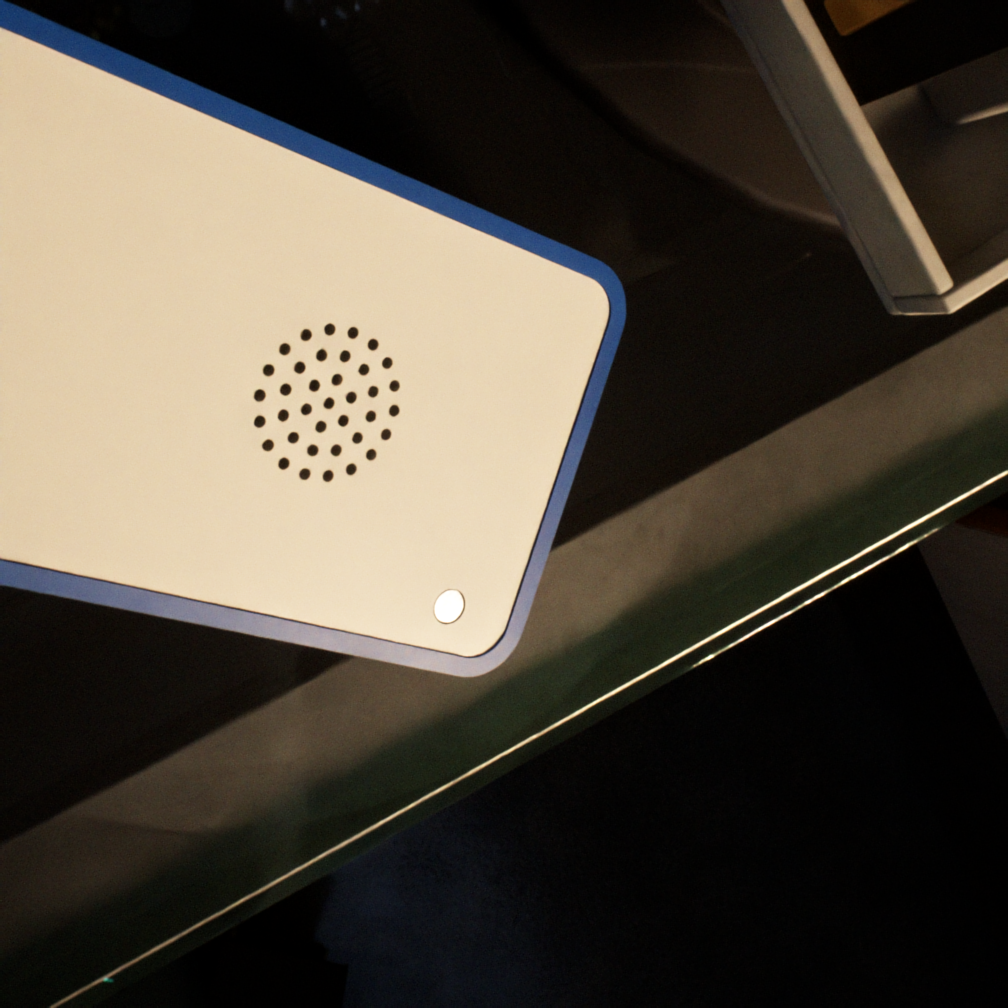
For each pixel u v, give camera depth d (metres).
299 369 0.187
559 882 1.185
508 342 0.202
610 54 0.221
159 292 0.173
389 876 1.157
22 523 0.168
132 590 0.176
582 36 0.220
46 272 0.165
